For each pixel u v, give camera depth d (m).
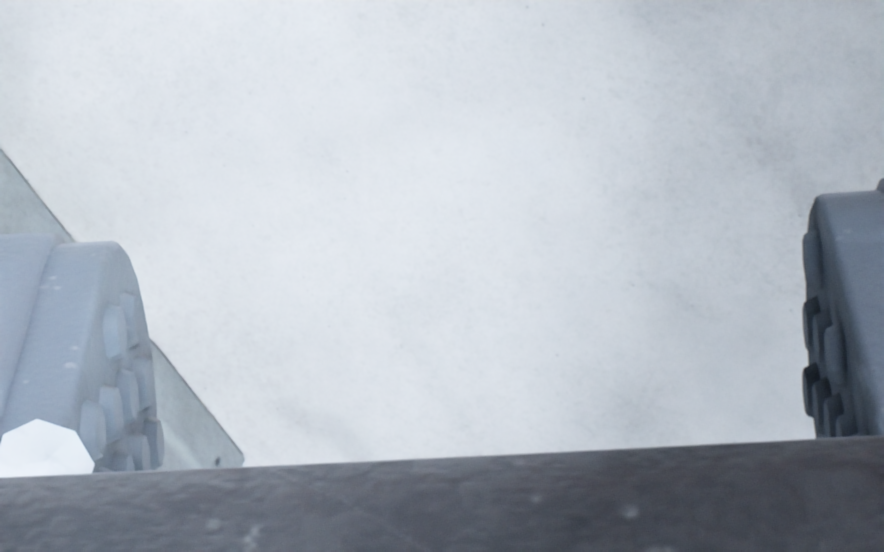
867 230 0.108
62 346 0.112
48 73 1.756
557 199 1.632
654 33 1.520
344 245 1.737
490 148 1.630
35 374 0.110
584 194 1.620
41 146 1.803
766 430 1.677
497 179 1.643
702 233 1.598
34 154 1.811
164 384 1.869
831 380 0.106
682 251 1.614
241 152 1.725
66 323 0.114
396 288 1.741
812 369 0.117
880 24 1.448
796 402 1.651
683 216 1.596
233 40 1.666
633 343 1.680
